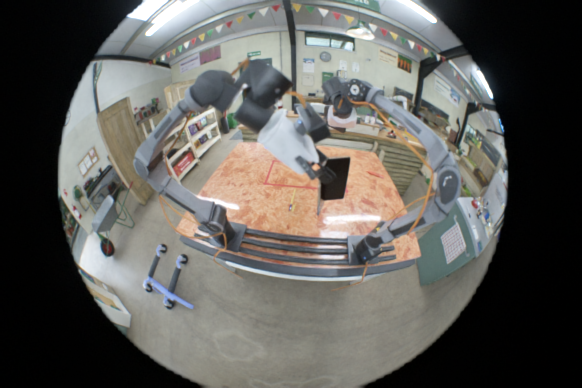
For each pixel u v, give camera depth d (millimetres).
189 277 974
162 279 855
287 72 3105
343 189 390
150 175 248
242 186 747
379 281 891
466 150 2350
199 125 2670
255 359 376
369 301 757
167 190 295
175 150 1920
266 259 447
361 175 788
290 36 2100
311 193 694
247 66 153
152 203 1722
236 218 588
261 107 196
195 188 2019
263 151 1030
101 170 1272
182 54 2573
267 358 398
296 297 915
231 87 165
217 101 176
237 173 836
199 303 776
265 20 1864
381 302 705
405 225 229
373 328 502
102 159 1347
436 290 452
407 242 415
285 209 624
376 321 555
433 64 1109
